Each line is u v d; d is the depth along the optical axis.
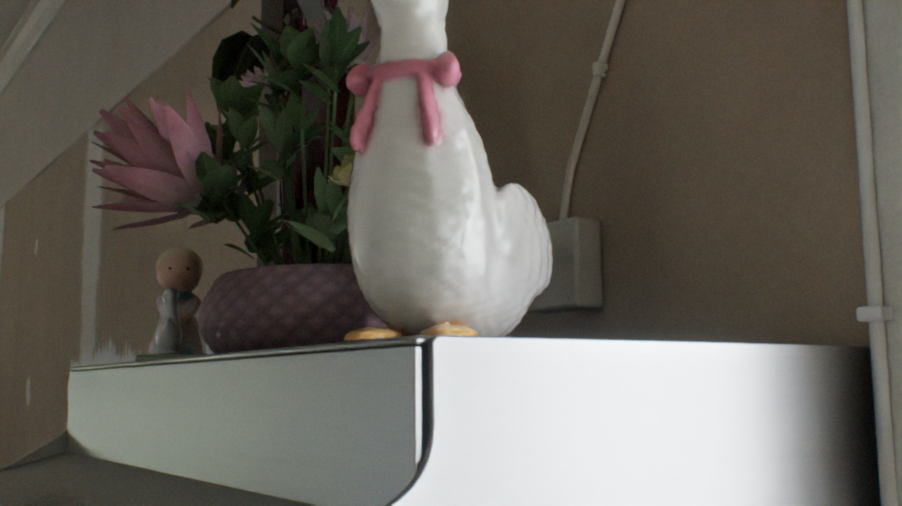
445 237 0.471
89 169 2.186
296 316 0.639
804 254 0.608
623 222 0.745
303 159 0.703
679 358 0.469
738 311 0.648
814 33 0.614
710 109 0.681
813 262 0.603
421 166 0.474
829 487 0.519
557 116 0.820
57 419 2.277
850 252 0.582
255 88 0.754
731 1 0.672
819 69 0.609
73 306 2.223
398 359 0.403
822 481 0.516
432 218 0.470
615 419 0.442
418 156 0.474
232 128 0.730
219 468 0.561
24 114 2.914
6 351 2.890
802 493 0.506
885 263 0.543
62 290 2.327
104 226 2.041
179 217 0.725
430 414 0.391
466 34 0.945
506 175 0.875
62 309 2.313
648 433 0.452
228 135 0.762
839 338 0.584
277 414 0.500
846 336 0.580
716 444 0.476
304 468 0.469
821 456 0.518
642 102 0.737
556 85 0.824
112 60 2.082
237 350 0.673
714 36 0.682
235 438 0.544
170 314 0.848
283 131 0.699
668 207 0.707
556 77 0.825
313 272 0.652
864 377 0.547
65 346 2.261
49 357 2.395
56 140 2.505
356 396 0.431
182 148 0.685
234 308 0.660
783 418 0.505
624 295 0.739
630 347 0.453
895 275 0.537
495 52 0.902
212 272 1.485
